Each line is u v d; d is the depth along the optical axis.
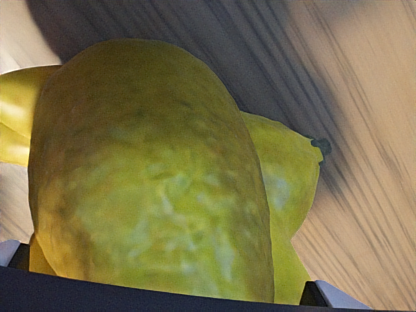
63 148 0.084
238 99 0.151
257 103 0.153
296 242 0.187
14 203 0.153
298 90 0.154
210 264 0.073
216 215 0.077
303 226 0.184
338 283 0.205
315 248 0.191
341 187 0.178
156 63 0.093
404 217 0.194
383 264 0.206
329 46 0.149
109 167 0.078
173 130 0.083
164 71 0.092
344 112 0.162
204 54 0.142
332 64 0.152
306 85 0.154
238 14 0.138
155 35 0.136
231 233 0.077
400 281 0.215
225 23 0.138
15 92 0.103
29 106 0.104
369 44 0.151
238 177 0.084
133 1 0.129
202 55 0.142
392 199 0.187
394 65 0.157
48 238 0.084
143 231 0.074
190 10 0.134
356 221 0.189
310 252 0.191
